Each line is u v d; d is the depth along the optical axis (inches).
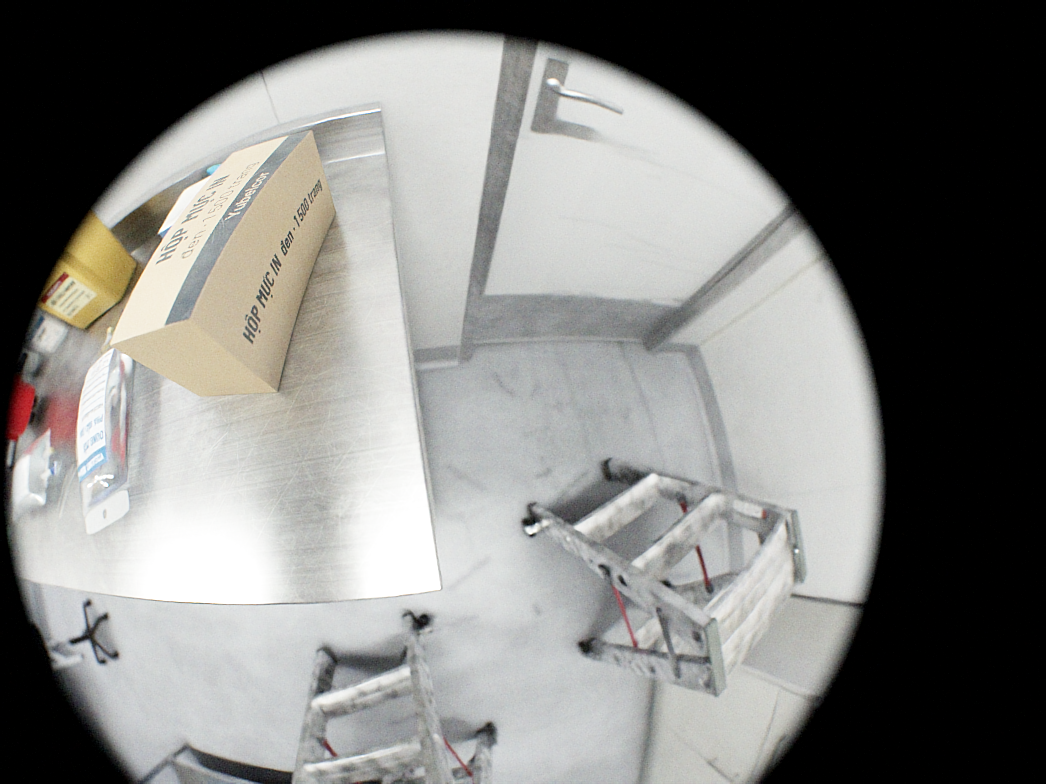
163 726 35.04
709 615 14.39
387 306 9.85
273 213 6.33
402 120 10.72
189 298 4.70
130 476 8.69
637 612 42.85
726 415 42.38
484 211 19.71
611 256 27.75
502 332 45.32
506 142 12.85
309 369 9.45
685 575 43.86
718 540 44.92
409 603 42.47
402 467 9.07
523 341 48.77
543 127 12.45
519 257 28.72
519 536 44.27
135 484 8.65
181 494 8.70
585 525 33.32
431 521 8.92
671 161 12.76
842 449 18.07
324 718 28.47
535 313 40.50
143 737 33.32
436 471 45.26
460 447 45.85
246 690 38.82
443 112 10.39
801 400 24.72
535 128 12.63
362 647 41.22
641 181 16.15
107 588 7.88
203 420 9.11
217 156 8.16
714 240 21.00
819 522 22.79
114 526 8.34
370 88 7.91
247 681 39.13
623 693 40.58
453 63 6.69
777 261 17.89
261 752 36.63
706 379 45.71
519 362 48.15
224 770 34.70
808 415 23.83
